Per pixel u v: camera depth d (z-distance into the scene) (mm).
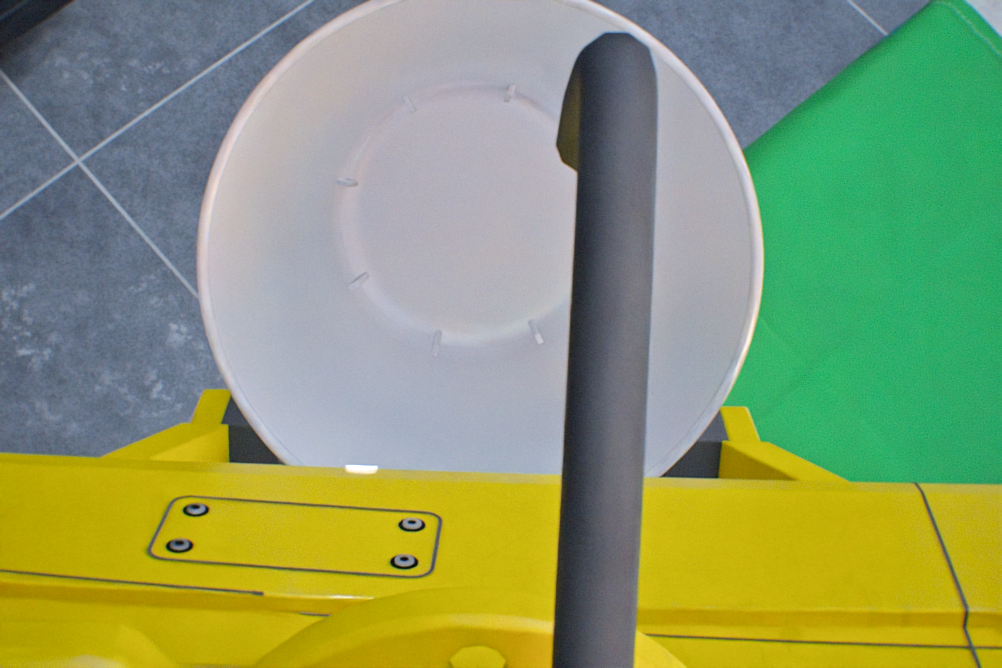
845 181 655
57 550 198
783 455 253
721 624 193
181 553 199
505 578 197
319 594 192
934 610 193
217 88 1703
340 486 218
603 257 84
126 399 1555
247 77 1712
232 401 266
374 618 165
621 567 82
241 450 259
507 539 206
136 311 1593
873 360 624
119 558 197
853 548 207
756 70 1781
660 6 1802
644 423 84
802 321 627
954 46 687
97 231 1623
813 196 650
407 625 163
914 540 210
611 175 85
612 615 81
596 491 82
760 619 193
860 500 220
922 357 627
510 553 203
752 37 1798
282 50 1730
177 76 1705
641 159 85
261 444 259
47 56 1700
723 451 259
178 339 1586
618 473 82
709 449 260
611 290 84
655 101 87
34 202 1629
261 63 1721
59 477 216
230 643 185
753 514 215
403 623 163
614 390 83
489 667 183
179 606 192
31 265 1601
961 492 223
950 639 191
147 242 1624
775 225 643
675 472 261
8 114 1667
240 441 259
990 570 202
